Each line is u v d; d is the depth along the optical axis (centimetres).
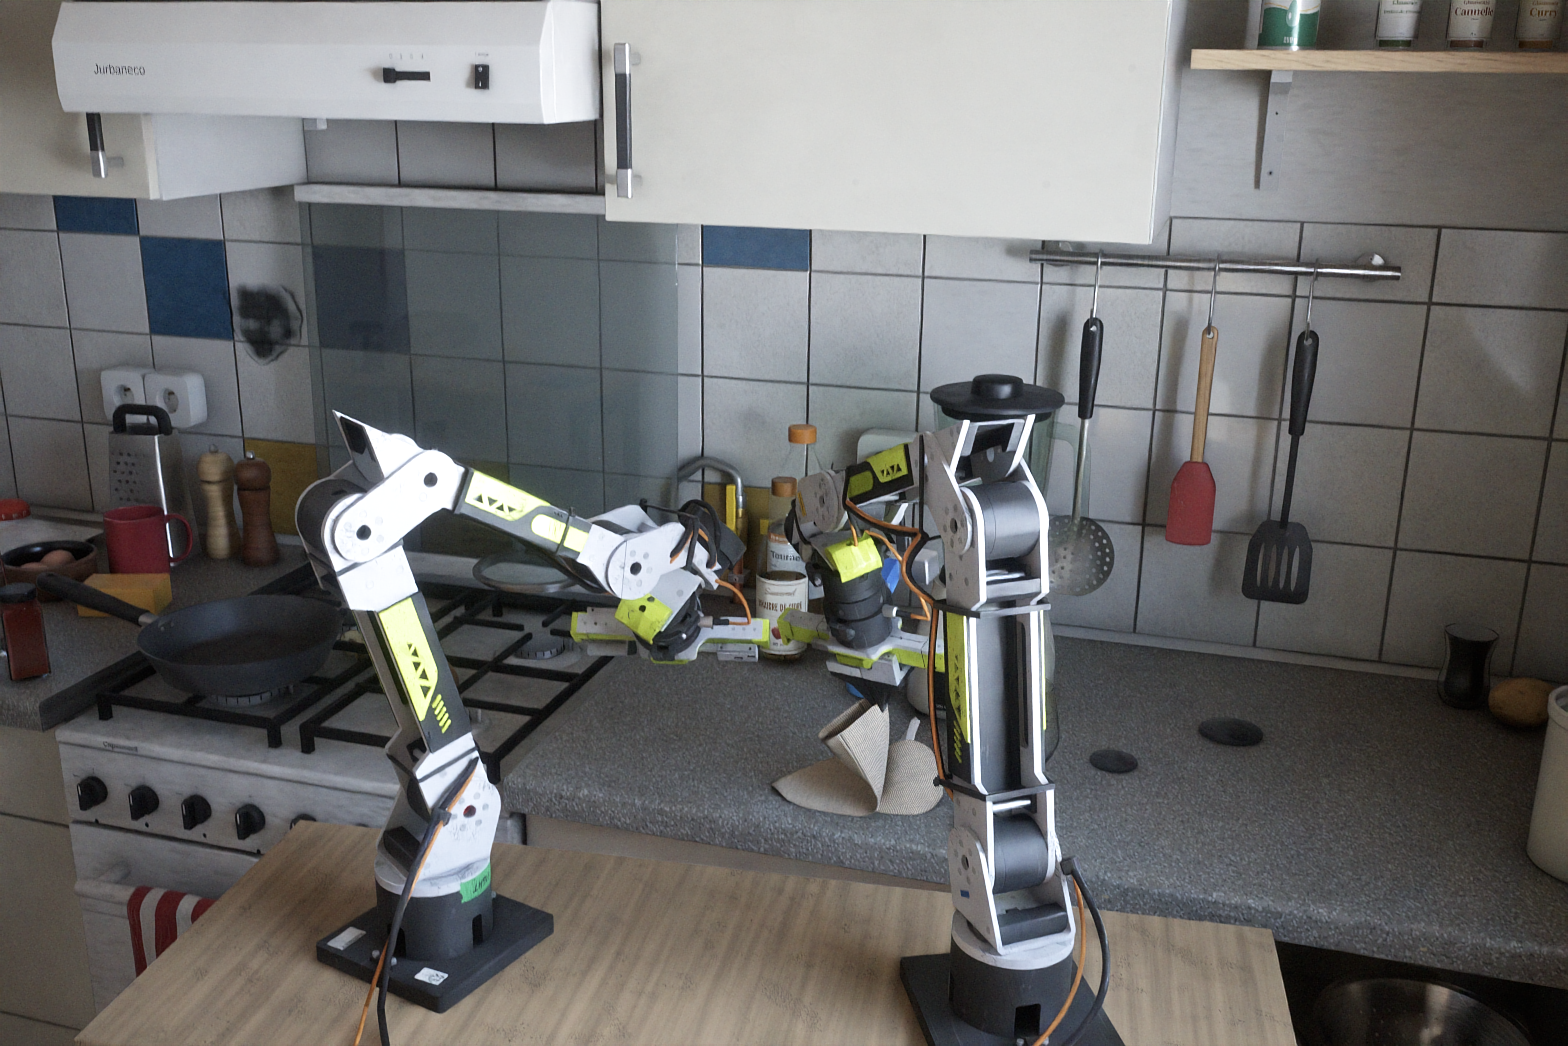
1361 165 173.1
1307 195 175.7
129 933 182.6
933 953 127.0
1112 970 124.9
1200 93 176.1
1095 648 194.3
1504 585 180.5
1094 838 146.7
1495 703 171.1
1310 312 174.2
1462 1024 176.3
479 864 124.1
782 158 159.5
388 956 113.7
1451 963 132.1
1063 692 180.6
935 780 116.0
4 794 186.0
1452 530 180.5
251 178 202.5
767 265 197.0
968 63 151.0
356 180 211.7
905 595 204.3
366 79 156.1
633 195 165.7
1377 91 170.4
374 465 116.0
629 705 175.7
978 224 155.2
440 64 153.2
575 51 157.2
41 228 230.3
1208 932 130.5
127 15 164.3
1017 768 117.2
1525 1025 190.9
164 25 162.6
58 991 193.1
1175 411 186.8
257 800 170.7
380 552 111.6
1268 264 173.7
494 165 204.9
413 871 115.0
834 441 201.1
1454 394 176.2
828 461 202.2
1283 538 180.2
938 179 155.2
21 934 192.2
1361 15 168.8
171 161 187.2
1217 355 183.0
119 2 165.1
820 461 202.5
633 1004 119.7
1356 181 173.7
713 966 124.8
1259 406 183.2
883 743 149.3
